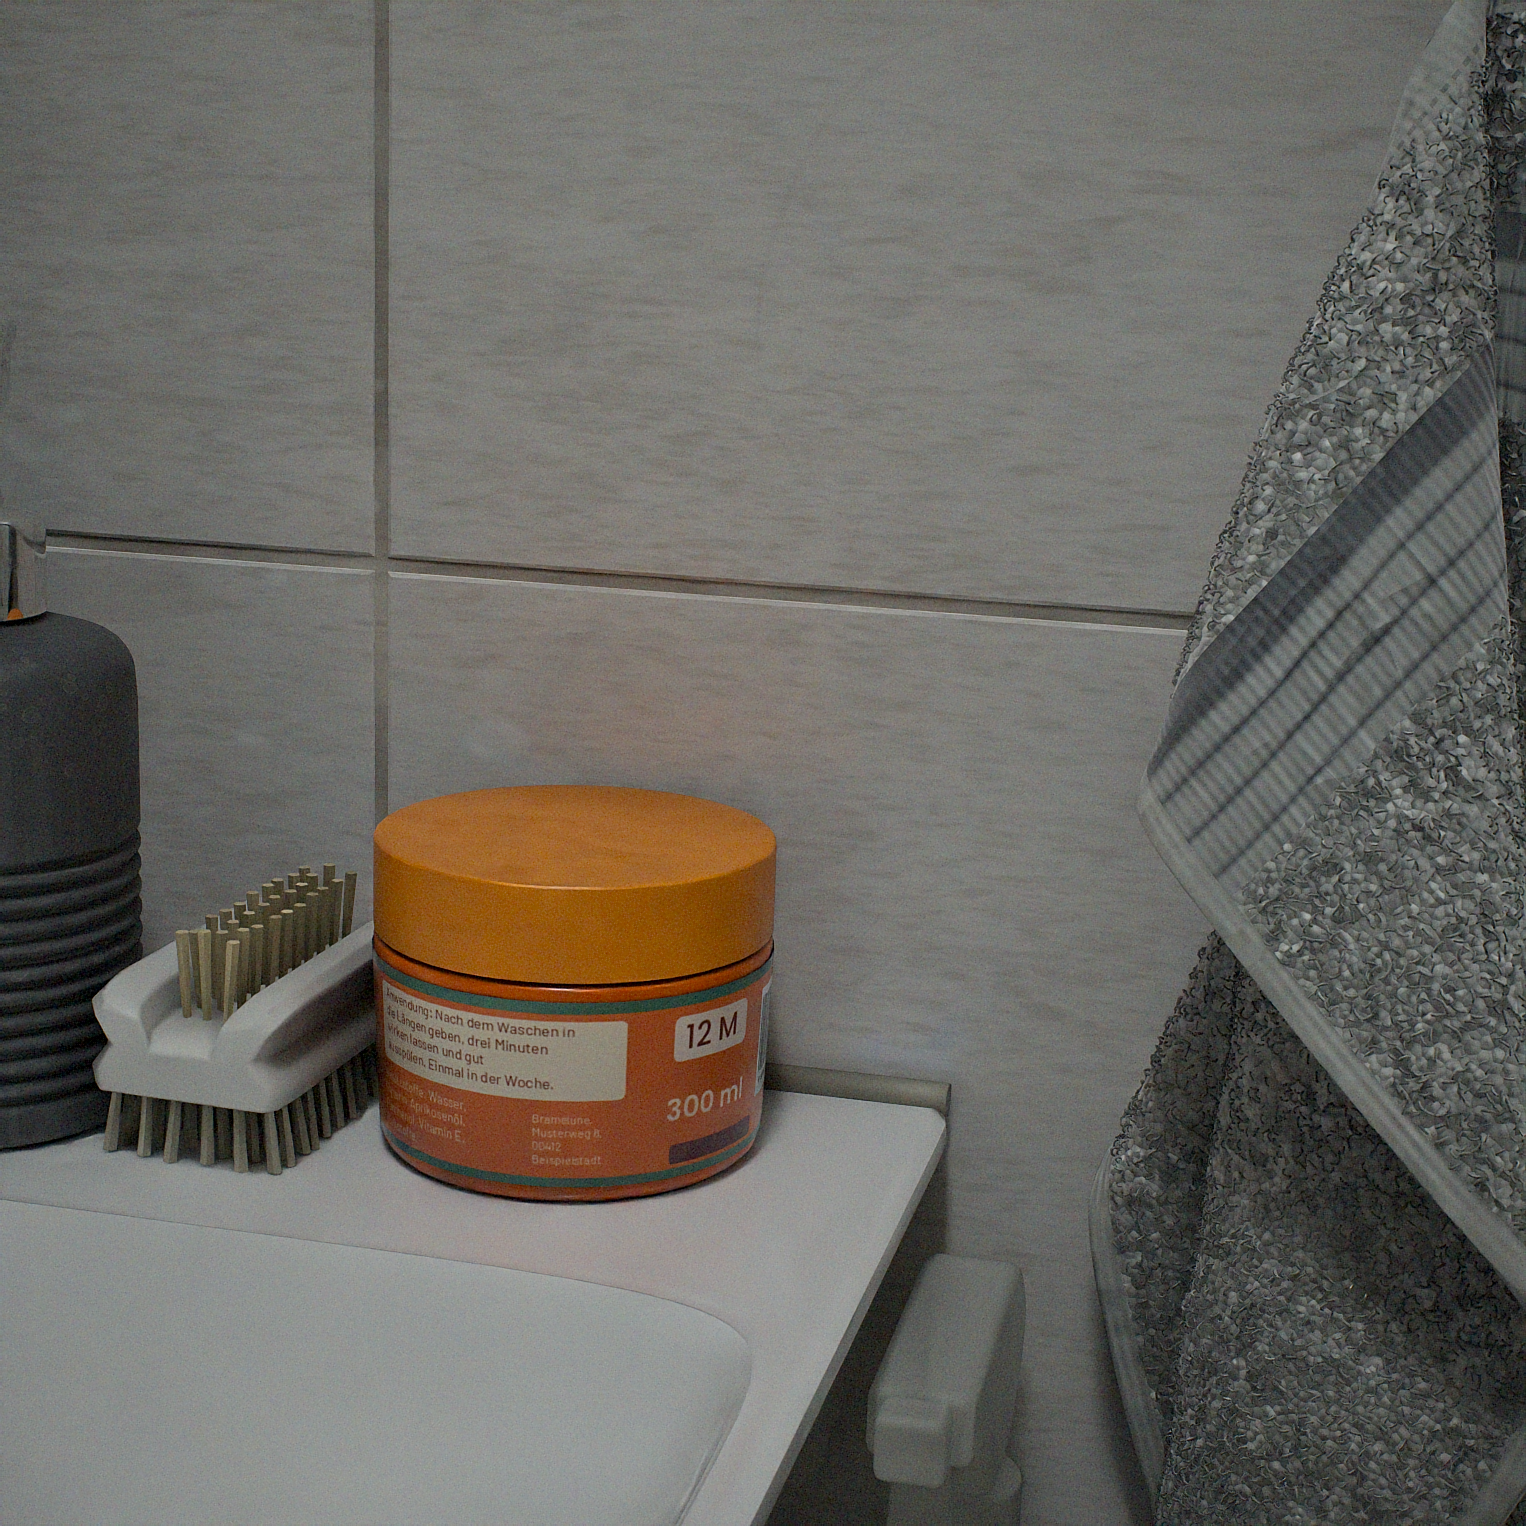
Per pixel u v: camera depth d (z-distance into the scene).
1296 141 0.581
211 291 0.647
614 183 0.618
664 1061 0.572
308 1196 0.577
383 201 0.633
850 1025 0.649
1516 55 0.547
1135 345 0.599
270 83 0.632
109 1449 0.558
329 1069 0.601
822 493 0.622
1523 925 0.532
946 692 0.626
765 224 0.612
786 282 0.614
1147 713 0.616
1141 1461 0.640
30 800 0.578
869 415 0.616
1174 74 0.584
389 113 0.627
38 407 0.664
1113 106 0.589
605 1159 0.573
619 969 0.563
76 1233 0.565
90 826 0.590
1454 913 0.530
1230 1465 0.591
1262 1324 0.582
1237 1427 0.589
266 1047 0.576
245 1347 0.556
